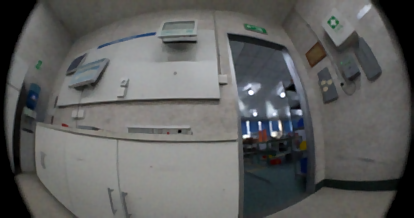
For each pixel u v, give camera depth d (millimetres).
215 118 944
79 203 289
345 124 686
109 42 1043
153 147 485
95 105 856
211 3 1334
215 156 502
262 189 1422
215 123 933
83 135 438
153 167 460
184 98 924
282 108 9958
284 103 8656
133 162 453
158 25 1222
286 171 2047
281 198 997
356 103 530
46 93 655
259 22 1466
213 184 466
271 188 1380
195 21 926
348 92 631
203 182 465
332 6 420
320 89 1064
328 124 947
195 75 983
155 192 427
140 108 904
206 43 1108
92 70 802
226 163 498
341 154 690
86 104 842
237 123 946
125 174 429
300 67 1268
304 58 1263
